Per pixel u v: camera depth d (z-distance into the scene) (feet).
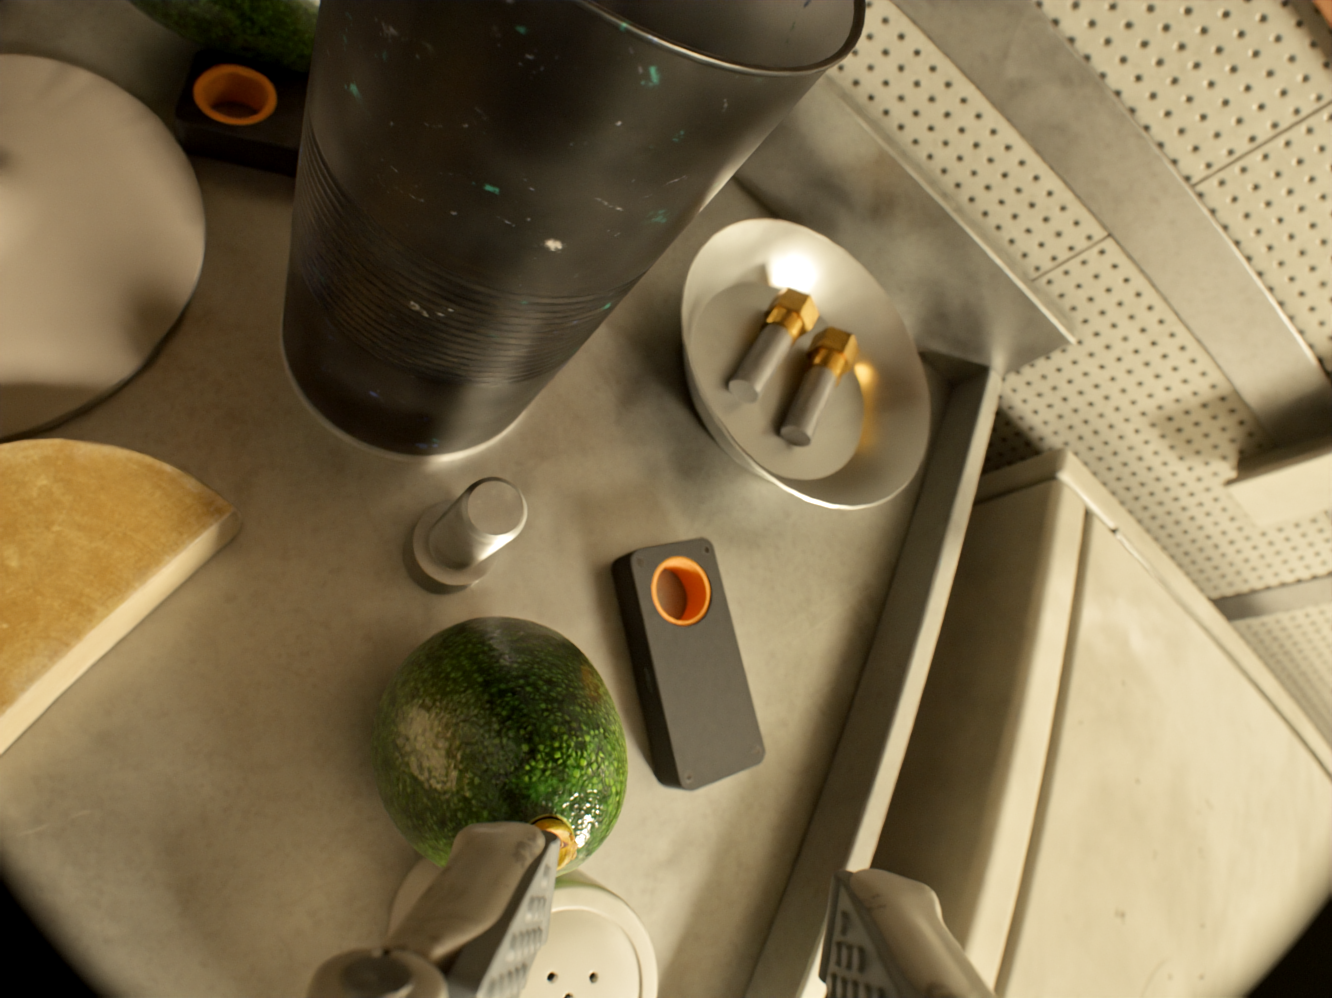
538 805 0.437
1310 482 1.136
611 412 1.020
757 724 0.889
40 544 0.561
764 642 1.009
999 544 1.326
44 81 0.744
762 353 1.095
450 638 0.605
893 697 0.979
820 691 1.026
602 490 0.967
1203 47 0.885
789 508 1.121
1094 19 0.932
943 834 0.984
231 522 0.679
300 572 0.748
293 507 0.767
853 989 0.242
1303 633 1.528
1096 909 0.971
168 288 0.754
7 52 0.753
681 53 0.332
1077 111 1.021
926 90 1.120
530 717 0.472
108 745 0.601
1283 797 1.378
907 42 1.080
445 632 0.634
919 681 0.997
